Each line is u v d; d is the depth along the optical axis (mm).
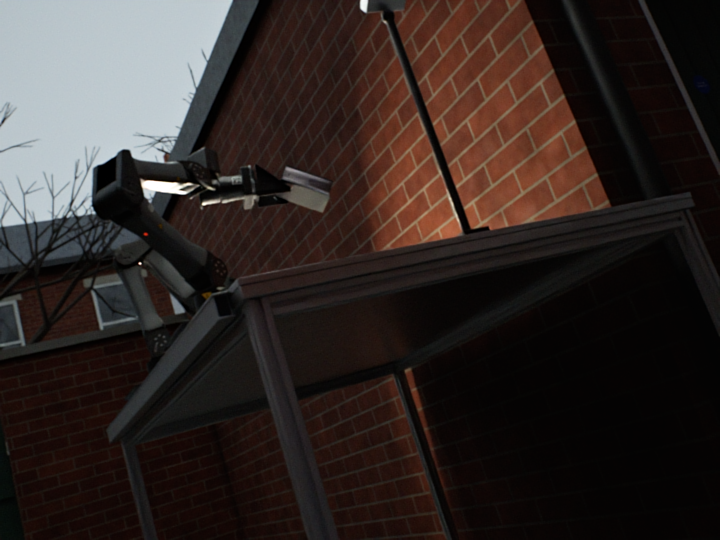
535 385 2329
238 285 1222
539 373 2304
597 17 2196
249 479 4986
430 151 2612
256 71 3802
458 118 2447
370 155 2966
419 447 2814
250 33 3747
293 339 1715
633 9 2271
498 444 2543
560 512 2322
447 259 1404
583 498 2222
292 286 1256
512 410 2448
